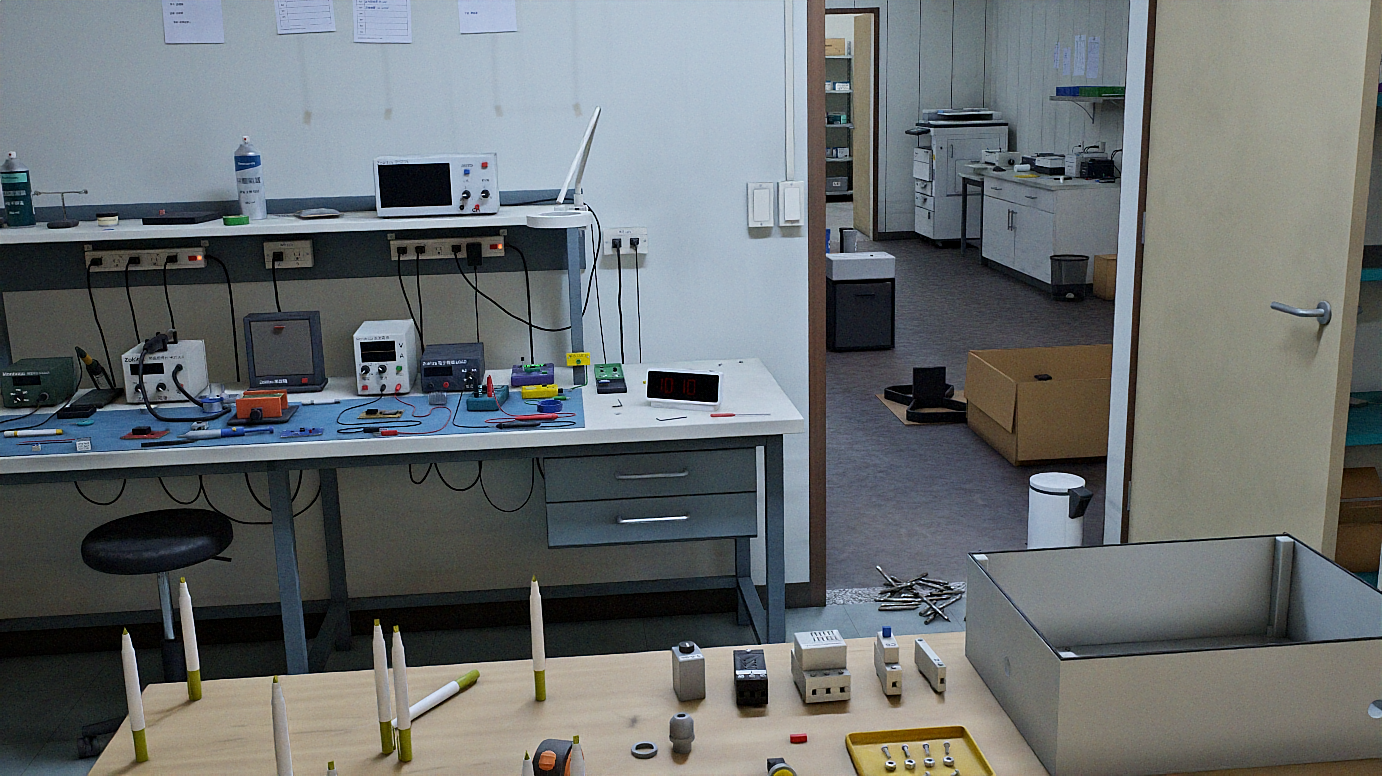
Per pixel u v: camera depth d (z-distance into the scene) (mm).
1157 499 3790
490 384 3168
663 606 3903
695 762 1371
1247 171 3232
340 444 2945
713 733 1430
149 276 3541
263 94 3475
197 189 3513
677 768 1360
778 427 3033
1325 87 2905
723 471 3112
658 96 3573
